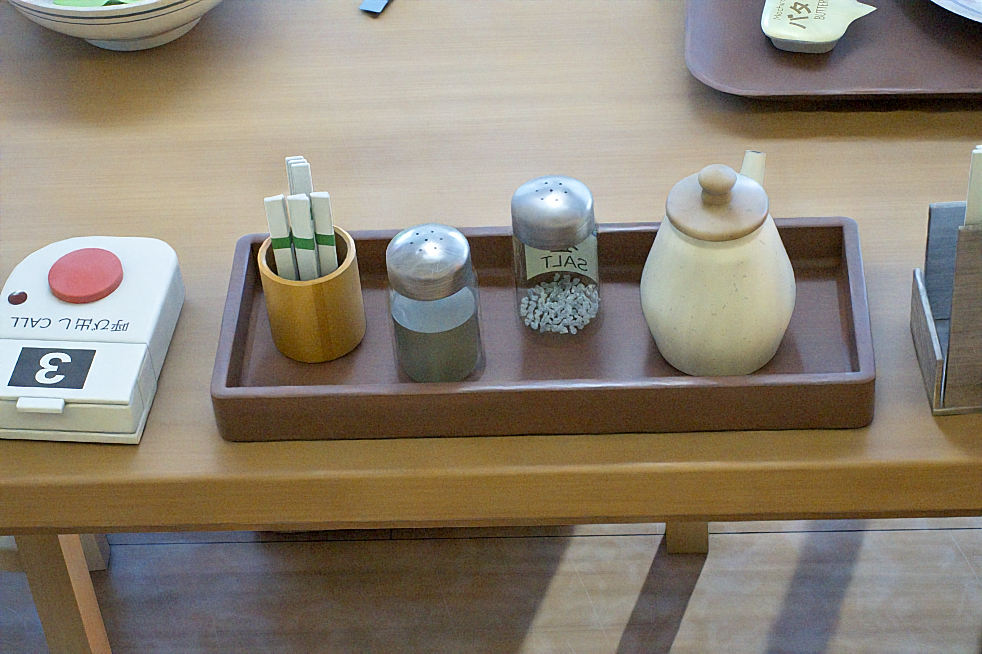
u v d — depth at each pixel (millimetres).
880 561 1764
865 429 867
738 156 992
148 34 1048
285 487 875
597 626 1737
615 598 1756
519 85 1041
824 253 925
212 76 1063
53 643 1640
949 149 985
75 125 1043
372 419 872
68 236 985
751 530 1797
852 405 857
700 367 876
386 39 1075
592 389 857
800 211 962
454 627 1746
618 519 943
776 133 1002
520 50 1061
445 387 862
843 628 1719
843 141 995
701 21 1044
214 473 874
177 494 880
